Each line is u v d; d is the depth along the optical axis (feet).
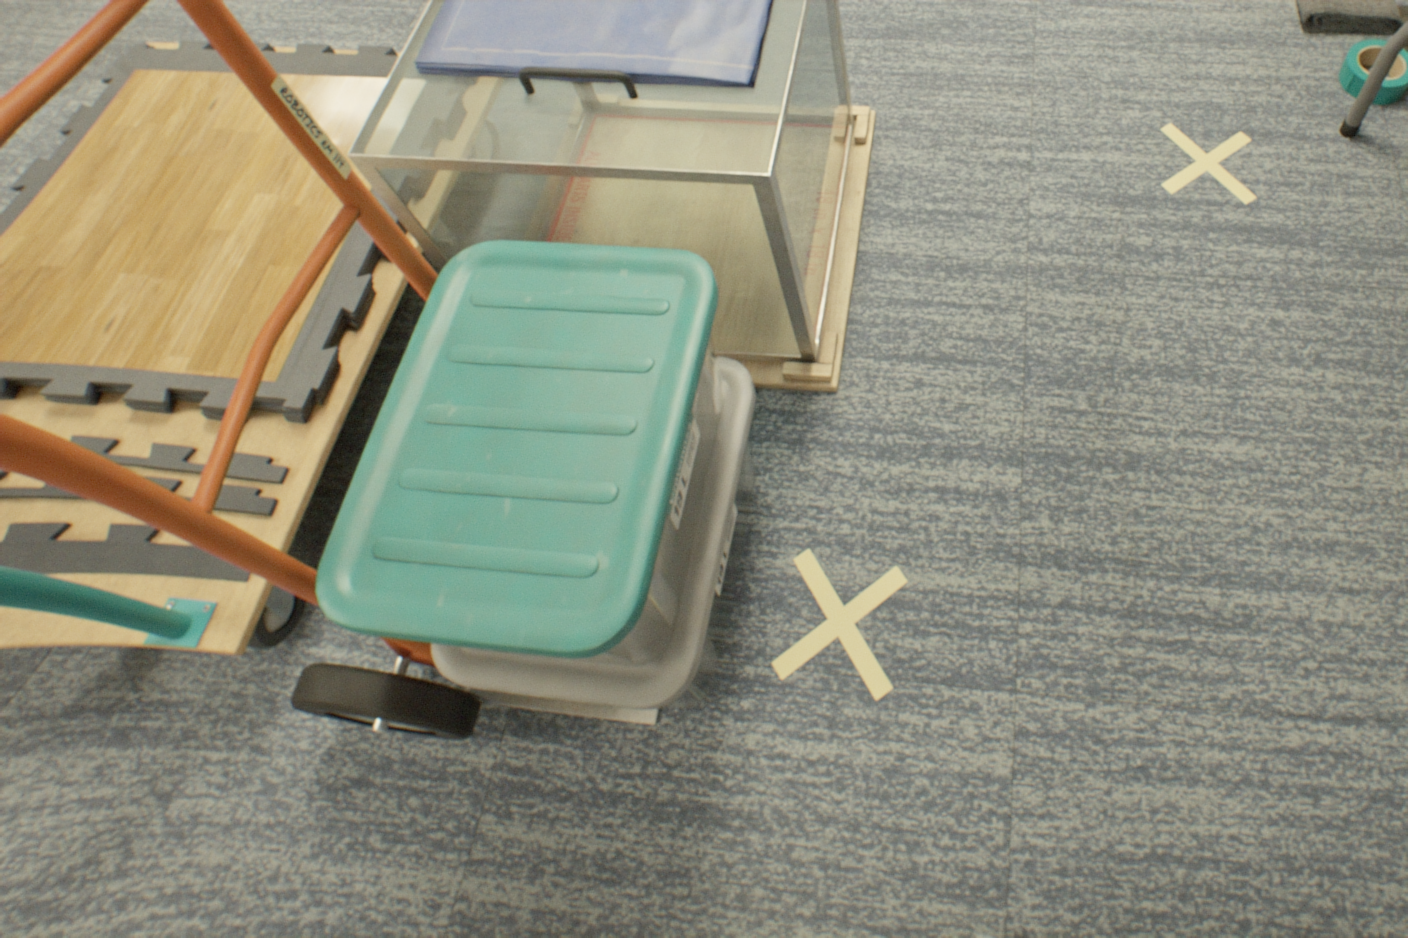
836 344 4.609
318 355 3.984
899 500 4.244
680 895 3.404
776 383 4.532
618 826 3.538
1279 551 4.080
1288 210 5.122
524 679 3.123
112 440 3.874
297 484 3.787
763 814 3.557
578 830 3.531
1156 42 5.895
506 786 3.621
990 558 4.090
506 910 3.381
